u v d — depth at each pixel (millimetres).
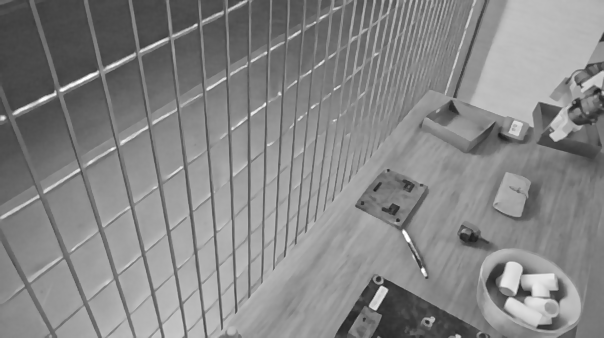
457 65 2226
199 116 2799
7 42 3309
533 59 2192
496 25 2203
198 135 2663
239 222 2197
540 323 951
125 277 1933
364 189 1258
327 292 1010
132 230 2119
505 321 926
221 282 1945
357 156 2615
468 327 955
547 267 1025
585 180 1346
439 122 1509
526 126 1504
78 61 3179
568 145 1313
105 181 2341
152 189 647
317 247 1100
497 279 1038
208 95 2973
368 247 1110
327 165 2541
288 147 2635
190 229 2146
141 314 1813
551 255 1128
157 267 1980
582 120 1197
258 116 2838
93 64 3162
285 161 2544
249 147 822
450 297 1021
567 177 1351
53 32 3462
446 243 1135
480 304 993
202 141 2625
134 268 1968
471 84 2423
